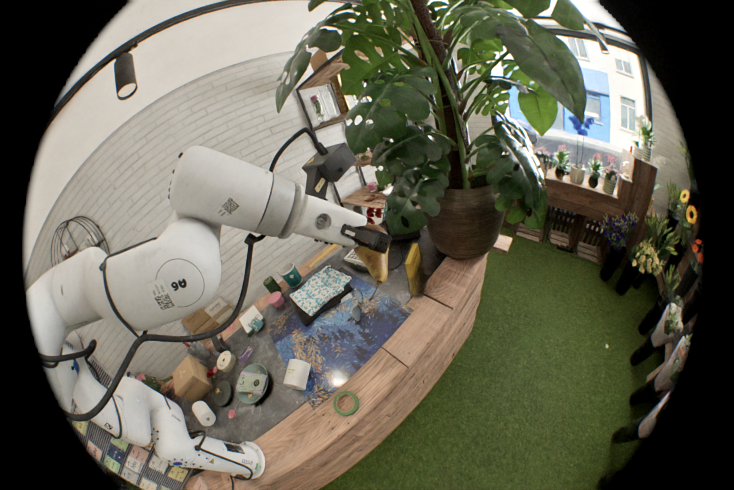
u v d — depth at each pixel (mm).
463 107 421
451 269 686
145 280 87
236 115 1065
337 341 595
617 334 570
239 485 218
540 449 430
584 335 781
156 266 93
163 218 932
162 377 1015
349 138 404
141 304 86
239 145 1170
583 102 156
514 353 1012
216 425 389
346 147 230
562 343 854
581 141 3871
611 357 508
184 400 468
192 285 116
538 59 155
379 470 708
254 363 593
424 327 546
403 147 417
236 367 590
